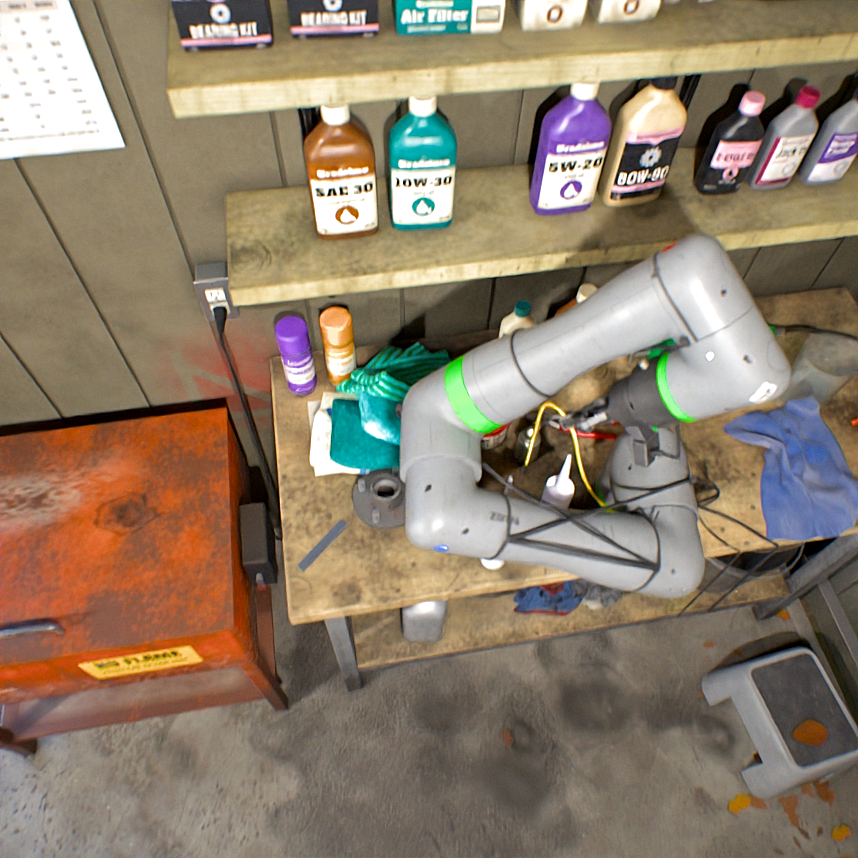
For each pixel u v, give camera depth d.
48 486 1.494
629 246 1.211
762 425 1.552
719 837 1.943
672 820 1.963
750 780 1.994
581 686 2.145
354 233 1.193
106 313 1.454
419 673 2.157
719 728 2.091
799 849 1.932
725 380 0.894
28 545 1.424
